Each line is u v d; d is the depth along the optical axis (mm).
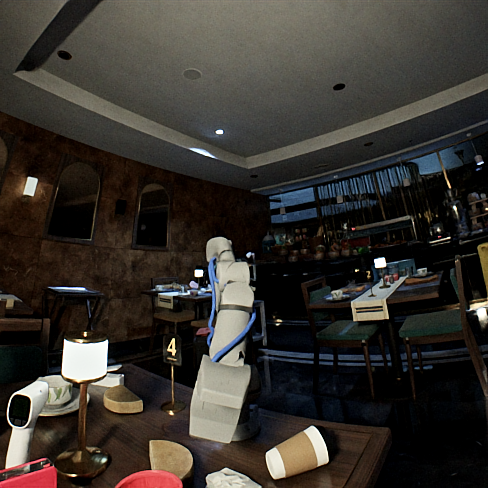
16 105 2343
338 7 2029
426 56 2629
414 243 3485
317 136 4025
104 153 3348
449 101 3074
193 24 2049
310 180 5160
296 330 3085
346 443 306
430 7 2084
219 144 3980
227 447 317
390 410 1086
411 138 3890
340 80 2839
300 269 4050
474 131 4015
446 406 983
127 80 2546
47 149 2728
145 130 2973
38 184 2481
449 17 2191
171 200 3904
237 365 335
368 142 3781
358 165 4659
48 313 1936
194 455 291
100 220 2900
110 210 3068
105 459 244
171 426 372
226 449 311
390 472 633
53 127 2765
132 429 346
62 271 2264
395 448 770
